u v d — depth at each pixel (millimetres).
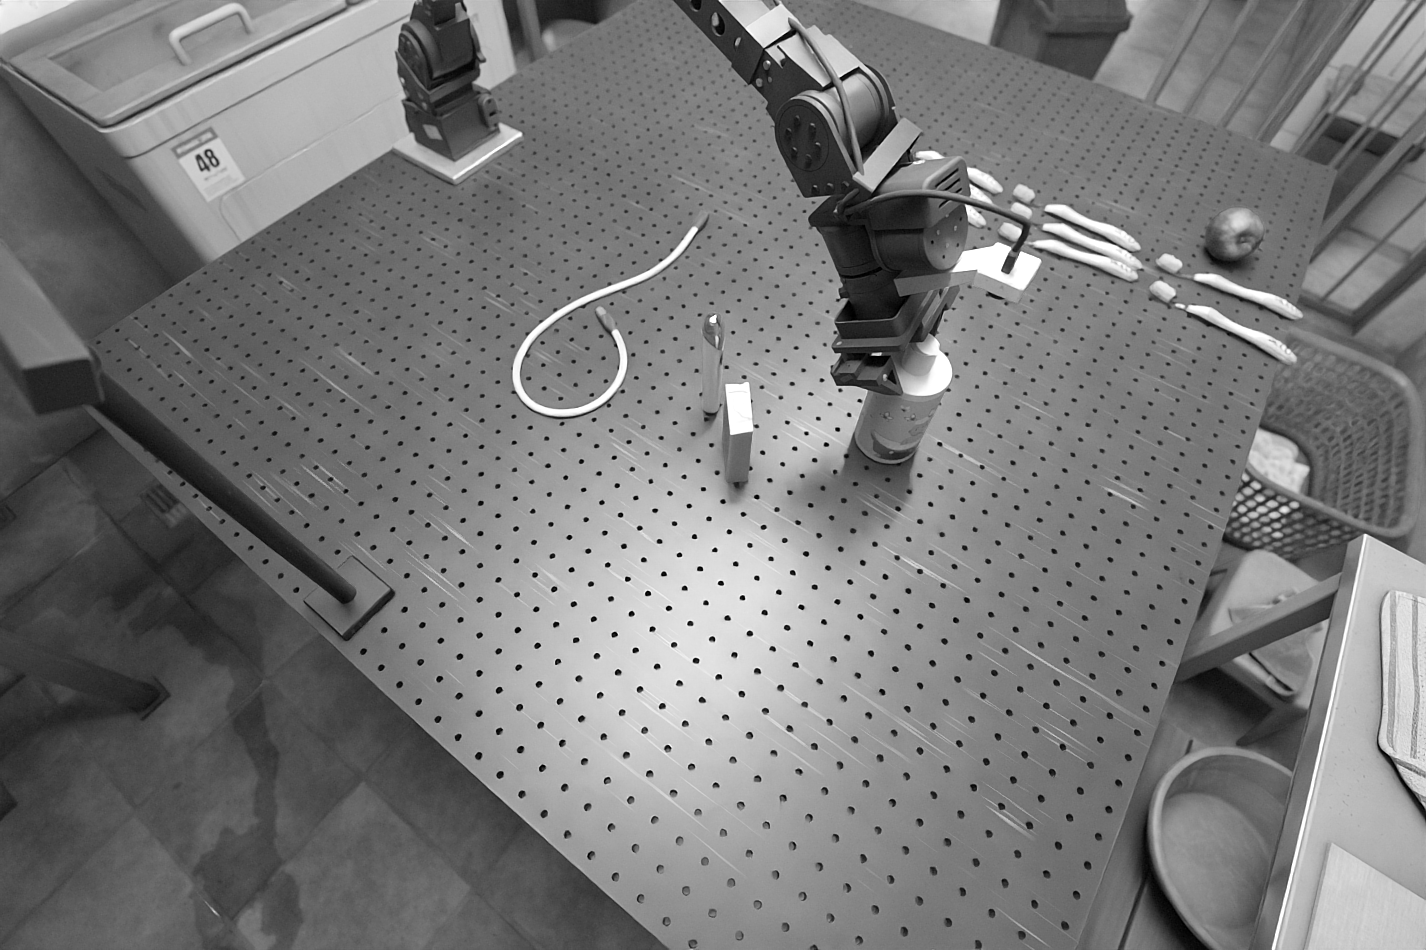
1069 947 492
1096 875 517
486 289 850
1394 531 1212
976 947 499
